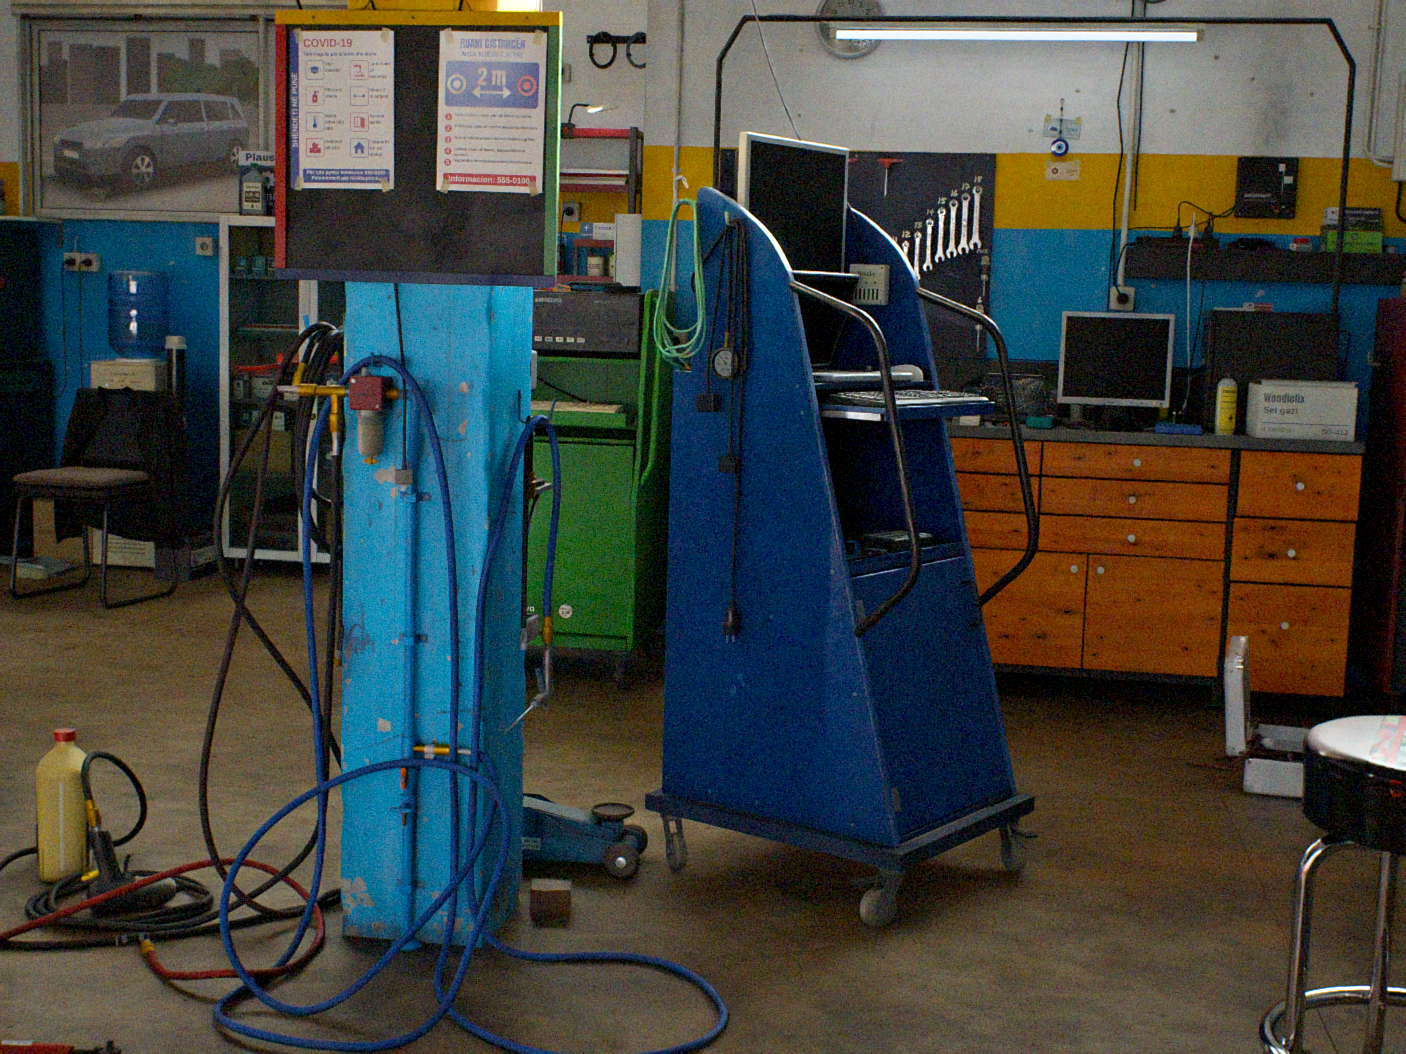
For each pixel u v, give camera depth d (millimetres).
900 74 6427
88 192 8460
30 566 7827
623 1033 3148
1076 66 6323
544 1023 3181
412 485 3418
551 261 3327
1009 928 3749
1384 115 6172
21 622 6802
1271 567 5784
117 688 5733
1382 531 5918
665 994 3332
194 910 3665
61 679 5839
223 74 8282
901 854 3671
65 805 3822
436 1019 3105
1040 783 4921
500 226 3342
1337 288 6052
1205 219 6311
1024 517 5897
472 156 3333
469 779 3505
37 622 6813
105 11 8228
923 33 6177
